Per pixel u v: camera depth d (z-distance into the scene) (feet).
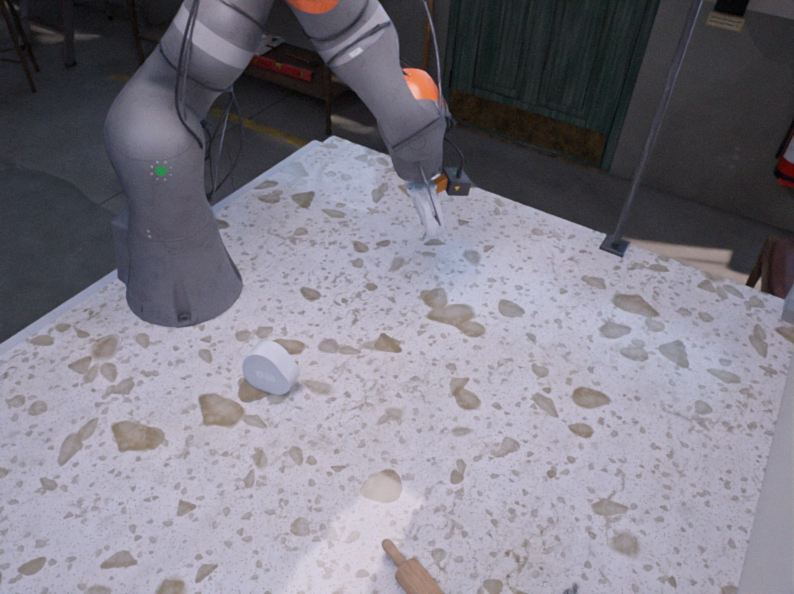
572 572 3.365
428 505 3.604
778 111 9.605
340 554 3.373
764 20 9.086
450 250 5.290
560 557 3.421
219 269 4.529
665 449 3.960
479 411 4.101
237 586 3.226
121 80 13.137
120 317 4.546
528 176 11.238
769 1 8.939
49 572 3.230
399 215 5.612
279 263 5.061
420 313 4.729
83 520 3.438
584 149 11.451
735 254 9.894
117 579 3.222
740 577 3.391
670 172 10.905
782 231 10.406
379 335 4.545
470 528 3.516
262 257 5.104
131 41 14.588
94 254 9.132
